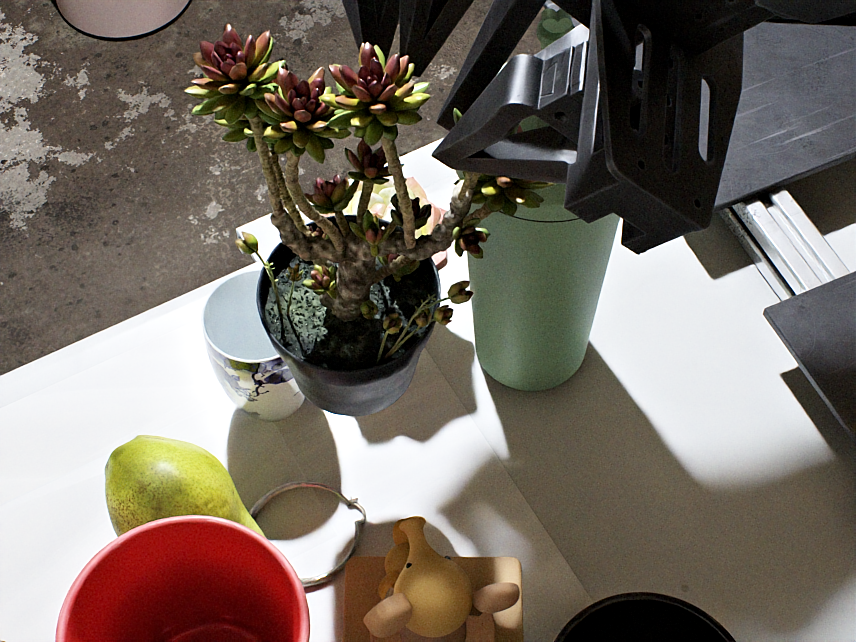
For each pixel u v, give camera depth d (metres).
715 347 0.820
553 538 0.757
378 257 0.657
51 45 2.143
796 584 0.741
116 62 2.122
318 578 0.741
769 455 0.781
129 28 2.127
